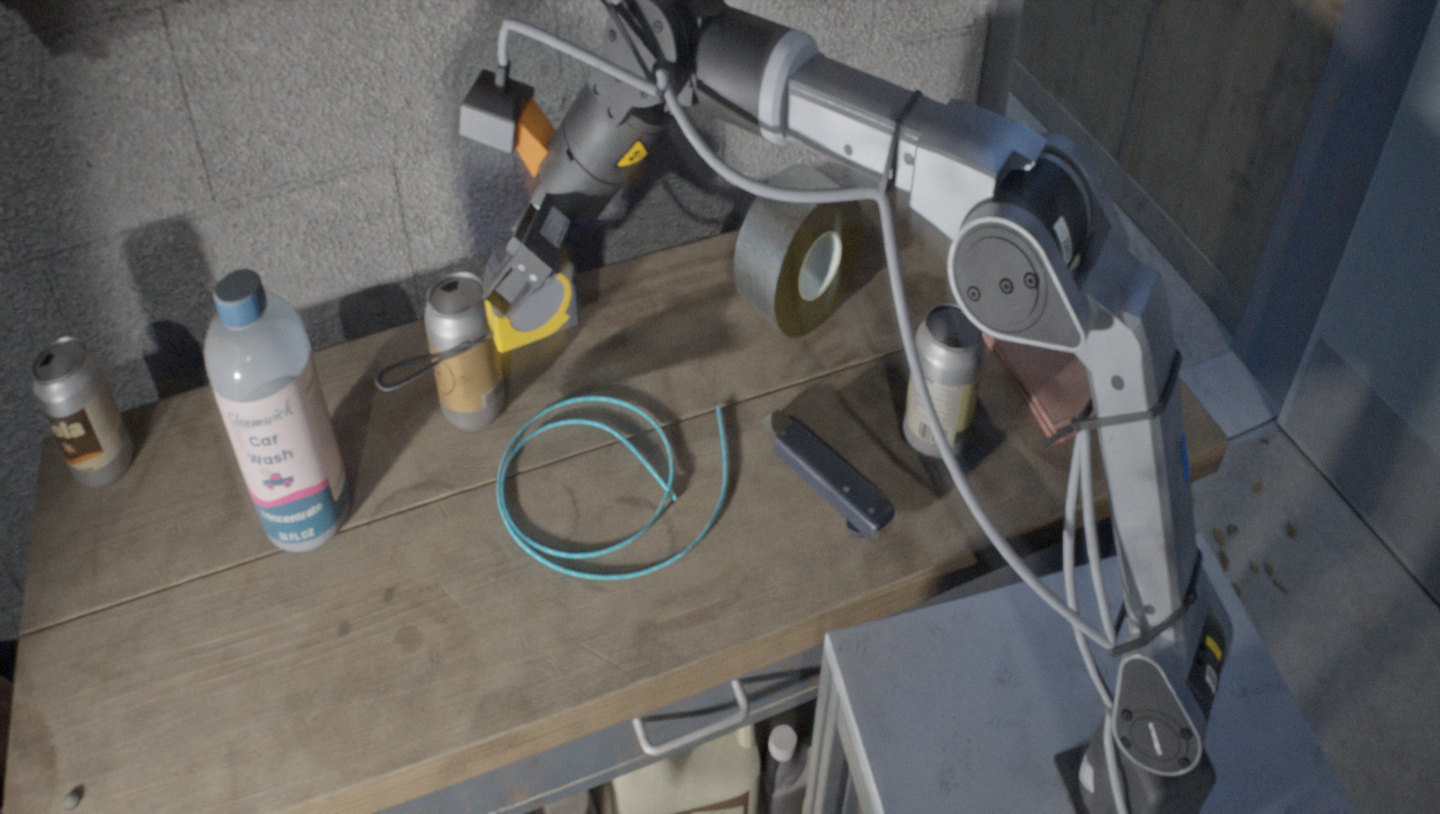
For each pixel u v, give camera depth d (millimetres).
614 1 1103
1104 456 576
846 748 820
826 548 919
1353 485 2083
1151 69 2542
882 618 921
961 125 554
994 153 538
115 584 869
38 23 863
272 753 775
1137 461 562
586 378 1045
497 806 931
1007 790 745
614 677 832
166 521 917
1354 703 1806
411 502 941
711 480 966
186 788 751
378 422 1004
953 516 944
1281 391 2290
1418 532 1946
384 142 1087
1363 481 2055
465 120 685
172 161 995
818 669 1013
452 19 1040
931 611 847
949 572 922
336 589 877
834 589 891
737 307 1121
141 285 1054
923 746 769
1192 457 997
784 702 1024
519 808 947
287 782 760
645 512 940
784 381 1051
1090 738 772
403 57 1041
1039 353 1077
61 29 877
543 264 677
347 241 1134
